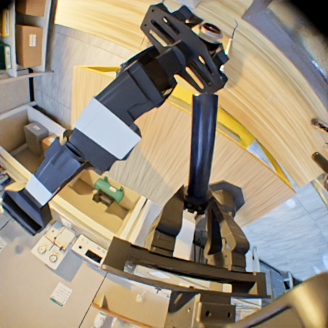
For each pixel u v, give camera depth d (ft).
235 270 0.318
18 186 0.604
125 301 4.286
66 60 3.334
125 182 2.314
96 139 0.447
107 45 2.823
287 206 3.948
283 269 6.564
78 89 1.480
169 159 1.734
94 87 1.411
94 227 3.352
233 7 0.547
